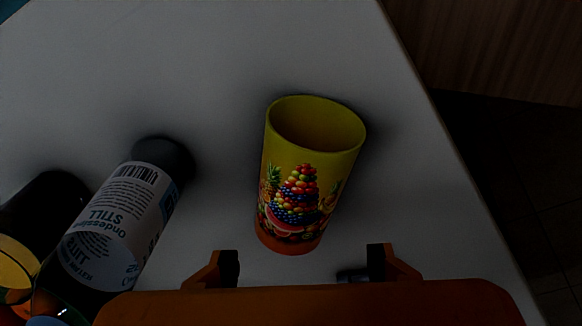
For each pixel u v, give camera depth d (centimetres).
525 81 55.4
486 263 48.1
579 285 146.0
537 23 51.7
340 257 50.4
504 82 55.8
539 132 120.4
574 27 51.4
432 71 56.3
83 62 41.9
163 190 39.9
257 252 51.7
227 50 39.4
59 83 43.4
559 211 132.4
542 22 51.6
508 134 121.9
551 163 124.7
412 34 54.2
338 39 37.6
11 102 45.3
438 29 53.5
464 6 51.8
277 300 22.9
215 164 46.0
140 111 43.9
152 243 37.1
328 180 36.4
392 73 38.5
